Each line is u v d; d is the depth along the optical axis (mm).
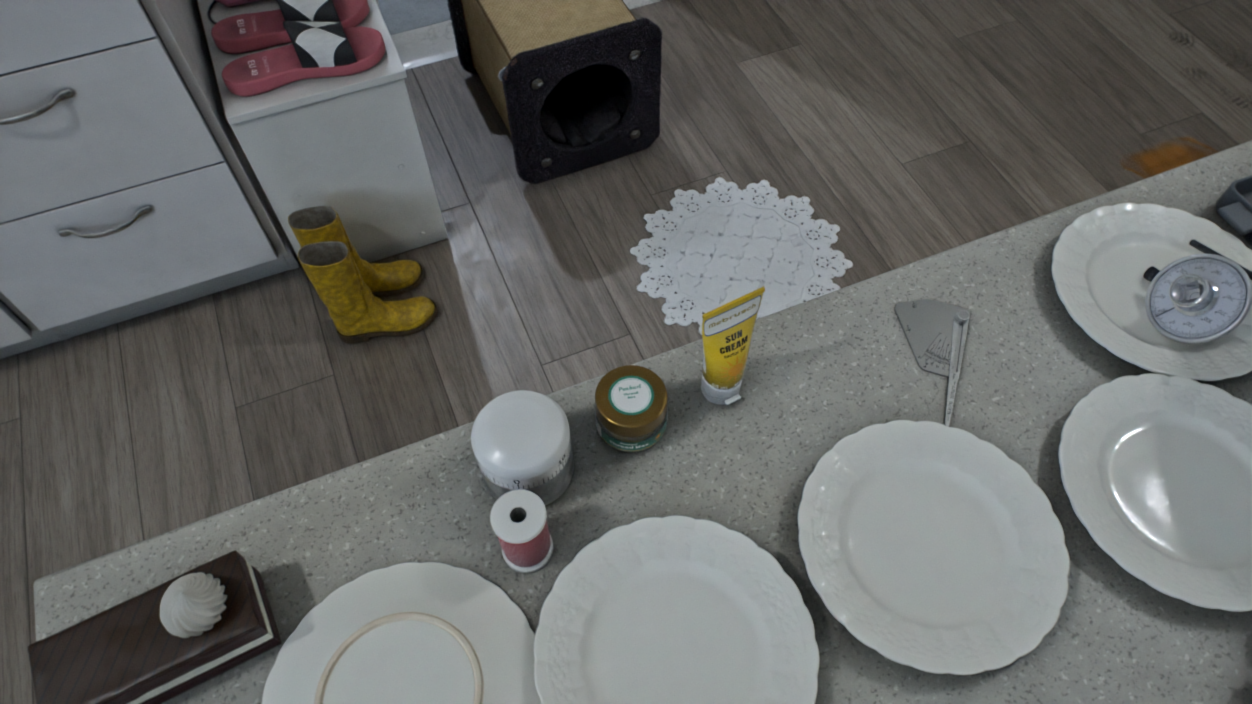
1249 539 562
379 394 1692
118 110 1360
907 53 2243
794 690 505
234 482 1592
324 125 1552
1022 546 555
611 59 1799
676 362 645
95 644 494
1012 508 568
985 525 568
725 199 1966
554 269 1860
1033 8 2342
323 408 1676
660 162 2033
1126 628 537
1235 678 520
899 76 2194
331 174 1643
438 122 2111
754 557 548
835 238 1901
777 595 535
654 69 1871
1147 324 655
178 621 484
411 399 1686
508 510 521
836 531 561
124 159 1429
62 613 545
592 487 590
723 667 520
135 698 494
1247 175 746
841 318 666
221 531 575
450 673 510
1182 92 2156
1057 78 2187
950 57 2233
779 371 640
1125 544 553
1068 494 570
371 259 1861
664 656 524
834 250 1882
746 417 619
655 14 2337
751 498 585
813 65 2219
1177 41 2263
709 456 603
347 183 1675
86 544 1528
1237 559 554
